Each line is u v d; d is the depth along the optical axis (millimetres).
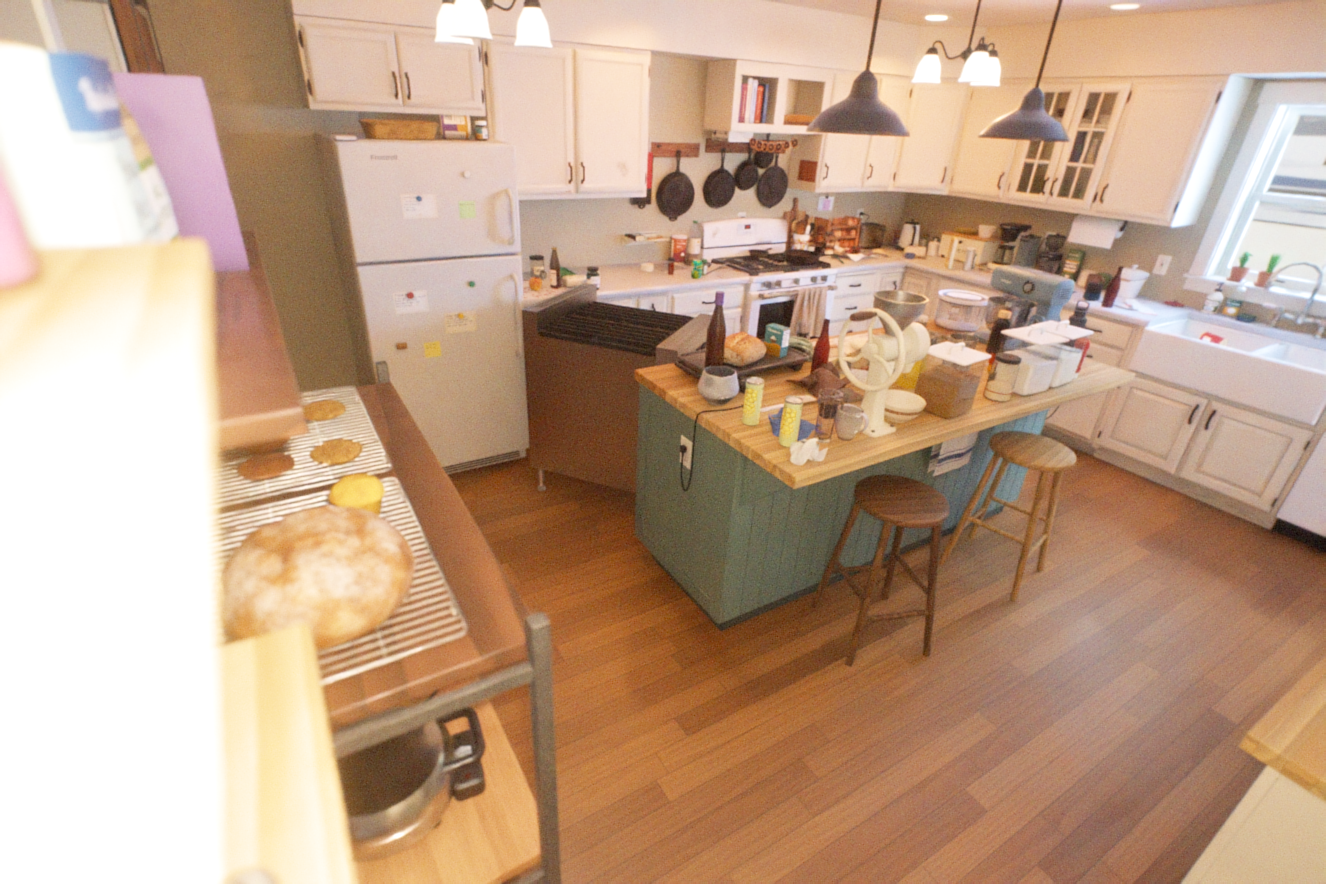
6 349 205
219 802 372
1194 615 2777
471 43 2339
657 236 4353
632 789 1954
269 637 486
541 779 802
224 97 2937
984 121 4470
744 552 2378
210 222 835
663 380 2520
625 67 3498
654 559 2952
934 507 2264
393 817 848
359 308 2999
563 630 2536
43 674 93
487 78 3187
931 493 2348
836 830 1869
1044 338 2476
